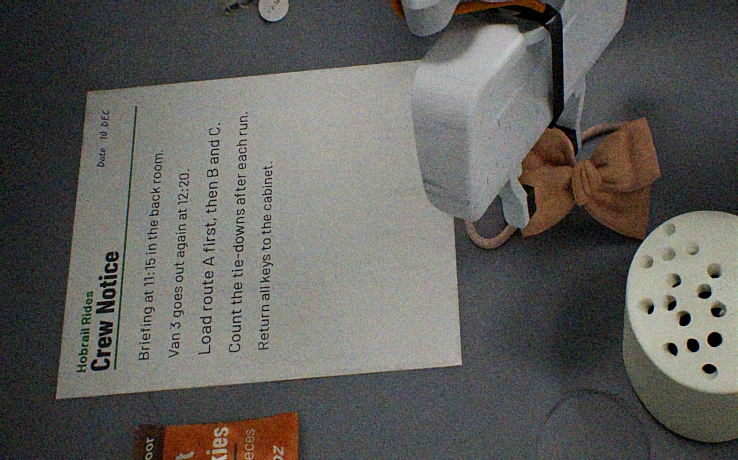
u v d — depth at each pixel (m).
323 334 0.985
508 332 0.974
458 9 0.904
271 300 1.002
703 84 1.063
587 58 0.974
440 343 0.973
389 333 0.980
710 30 1.087
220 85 1.103
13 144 1.095
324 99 1.087
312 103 1.086
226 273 1.017
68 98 1.113
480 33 0.901
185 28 1.137
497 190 0.915
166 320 1.002
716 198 1.012
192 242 1.033
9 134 1.100
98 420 0.969
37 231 1.052
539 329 0.973
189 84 1.107
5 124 1.105
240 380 0.973
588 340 0.965
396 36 1.113
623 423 0.932
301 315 0.994
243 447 0.925
